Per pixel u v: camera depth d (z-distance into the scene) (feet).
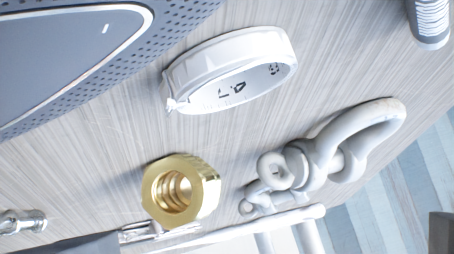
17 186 1.189
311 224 3.143
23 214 1.395
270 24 0.860
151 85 0.932
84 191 1.369
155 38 0.501
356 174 1.540
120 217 1.734
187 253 5.931
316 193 2.408
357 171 1.534
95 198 1.455
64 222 1.588
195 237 2.521
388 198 7.329
